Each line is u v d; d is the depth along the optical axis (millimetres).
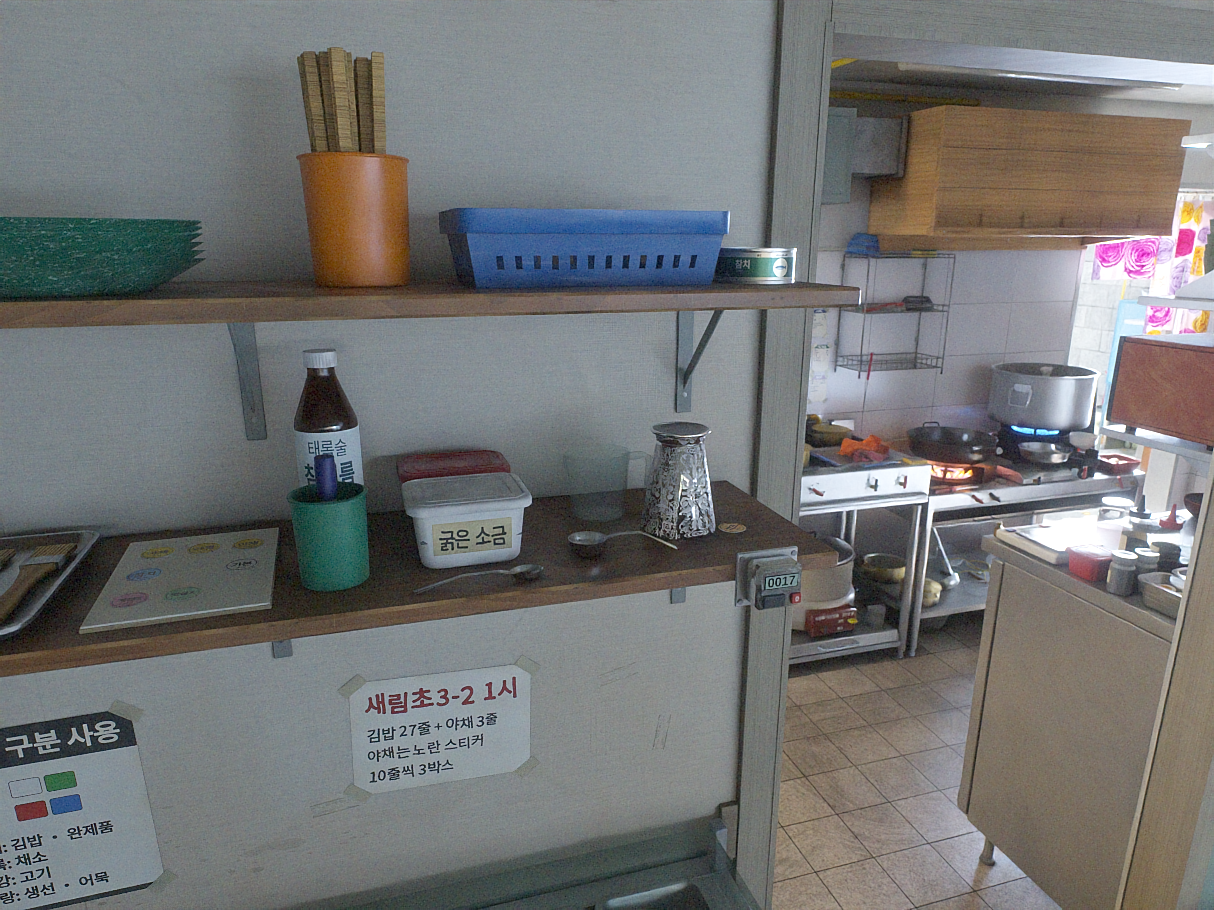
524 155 942
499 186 942
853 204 3601
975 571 4053
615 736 1196
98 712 963
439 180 921
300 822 1080
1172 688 1692
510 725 1136
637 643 1164
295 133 866
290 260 897
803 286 810
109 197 831
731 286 806
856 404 3884
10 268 598
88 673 949
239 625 707
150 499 919
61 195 818
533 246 760
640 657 1172
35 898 999
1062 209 3403
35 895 998
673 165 997
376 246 766
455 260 864
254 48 835
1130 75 1255
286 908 1108
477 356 987
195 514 937
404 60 879
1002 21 1062
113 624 698
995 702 2285
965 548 4330
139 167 832
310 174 748
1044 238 3931
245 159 858
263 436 933
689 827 1284
